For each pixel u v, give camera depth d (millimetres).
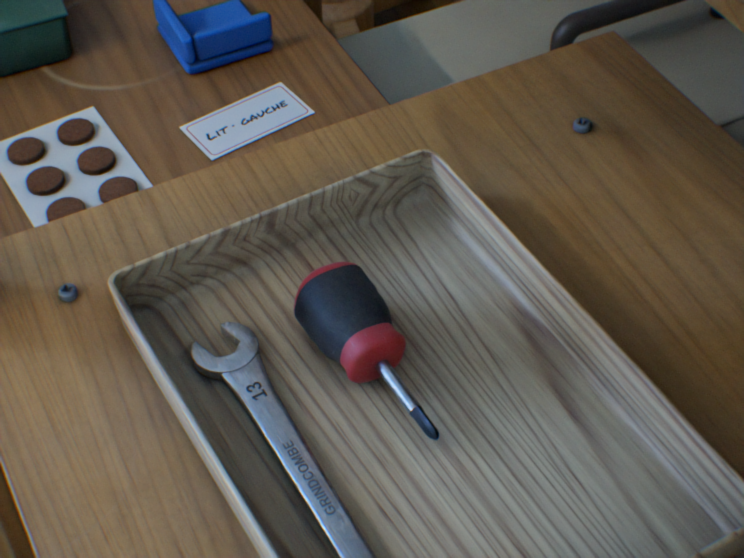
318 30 842
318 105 787
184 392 578
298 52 825
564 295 574
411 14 1584
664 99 712
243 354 583
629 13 918
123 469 554
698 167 672
